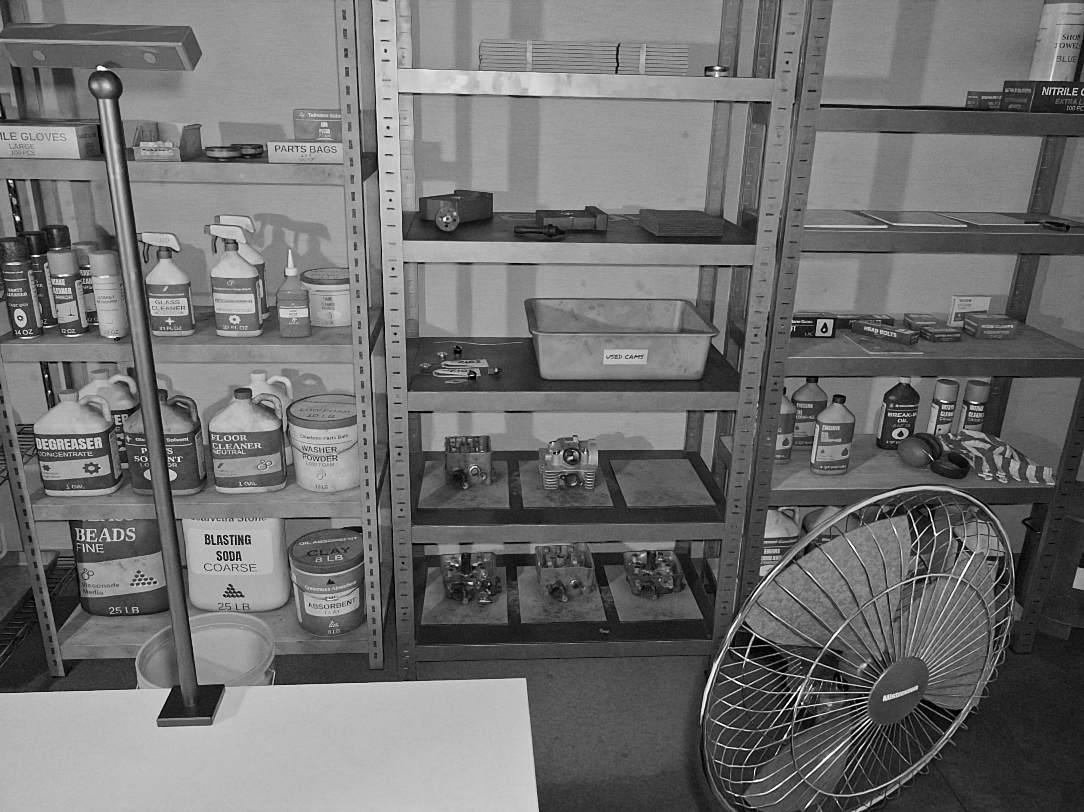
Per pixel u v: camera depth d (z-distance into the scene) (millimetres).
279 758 933
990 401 2730
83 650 2361
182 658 967
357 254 2040
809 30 1937
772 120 1912
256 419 2236
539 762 2130
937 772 2132
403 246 1954
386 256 1957
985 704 2374
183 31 738
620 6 2279
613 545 2841
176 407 2238
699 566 2887
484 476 2395
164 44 732
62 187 2339
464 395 2088
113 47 740
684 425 2709
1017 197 2531
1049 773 2138
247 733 968
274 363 2549
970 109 2108
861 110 2008
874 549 842
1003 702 2383
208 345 2095
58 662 2365
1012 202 2535
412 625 2298
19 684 2354
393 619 2679
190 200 2373
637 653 2383
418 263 2476
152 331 2191
